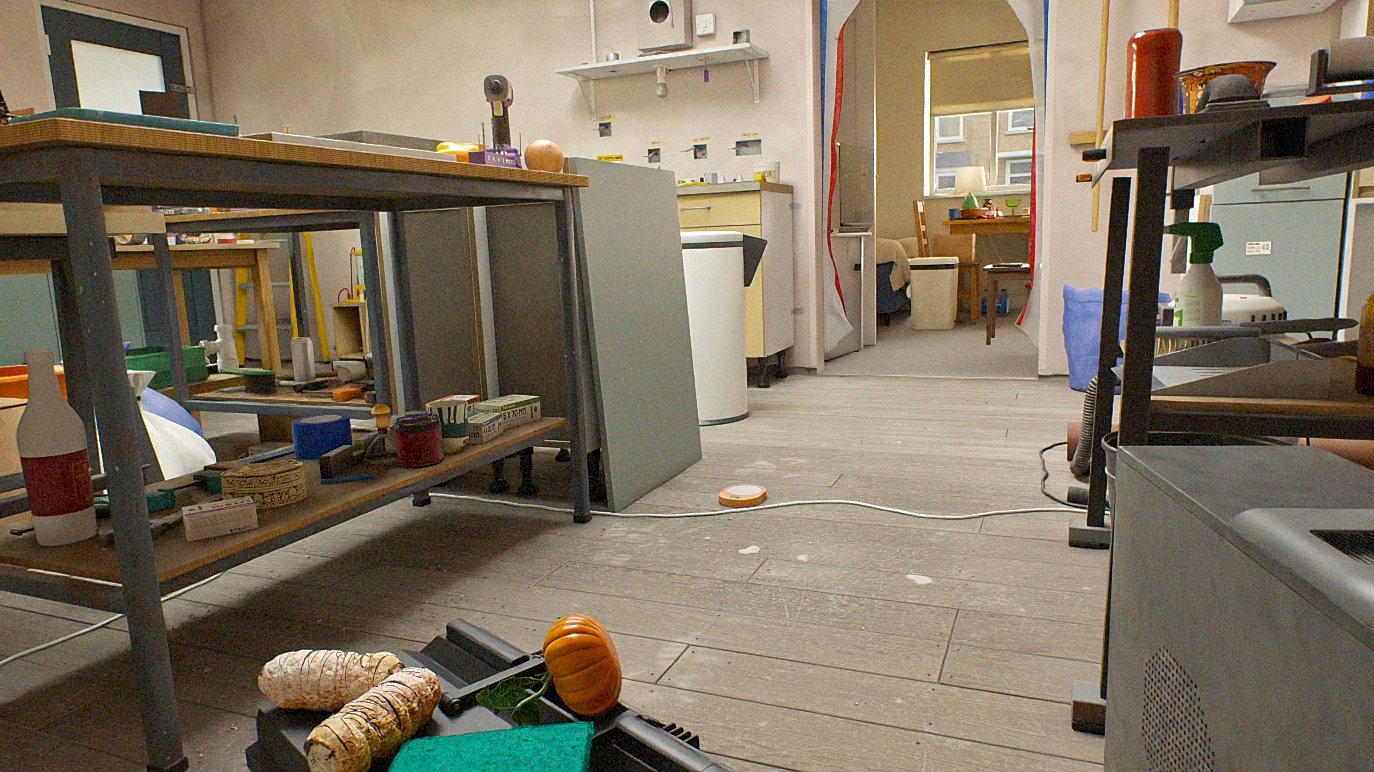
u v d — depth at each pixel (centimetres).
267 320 323.5
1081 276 371.6
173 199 163.4
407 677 71.3
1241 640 52.0
